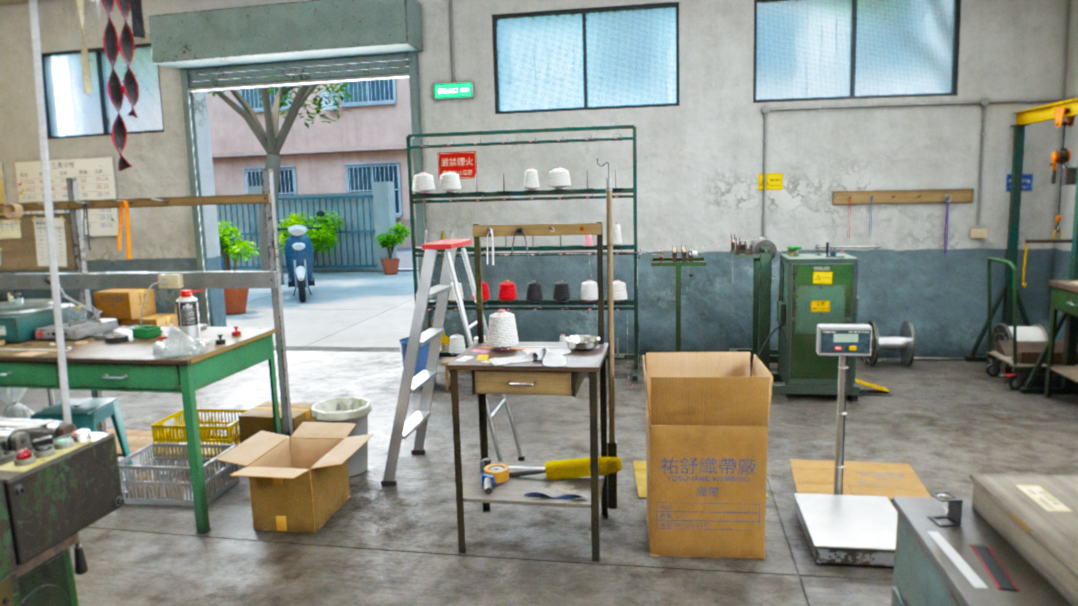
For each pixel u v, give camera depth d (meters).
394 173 20.403
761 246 5.295
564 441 4.332
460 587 2.742
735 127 6.100
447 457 4.118
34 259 4.058
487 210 6.581
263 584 2.791
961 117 5.780
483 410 3.350
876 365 5.916
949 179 5.866
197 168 7.013
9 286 4.093
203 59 6.427
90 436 1.441
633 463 3.942
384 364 6.445
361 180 20.604
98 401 3.772
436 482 3.762
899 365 5.892
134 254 7.289
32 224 4.026
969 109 5.761
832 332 3.168
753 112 6.057
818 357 4.931
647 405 3.116
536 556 2.965
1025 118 5.529
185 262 7.199
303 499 3.203
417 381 3.830
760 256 5.265
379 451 4.242
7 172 7.414
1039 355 5.031
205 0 6.750
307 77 6.641
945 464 3.786
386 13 6.069
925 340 6.088
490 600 2.648
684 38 6.063
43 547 1.299
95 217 7.287
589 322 6.572
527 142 5.746
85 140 7.194
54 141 7.259
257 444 3.453
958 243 5.927
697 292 6.363
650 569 2.835
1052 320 4.802
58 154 7.273
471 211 6.608
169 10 6.828
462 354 3.057
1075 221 4.791
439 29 6.410
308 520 3.215
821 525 2.960
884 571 2.755
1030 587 1.085
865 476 3.633
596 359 2.901
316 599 2.679
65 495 1.350
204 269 7.164
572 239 6.486
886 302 6.098
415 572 2.861
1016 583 1.098
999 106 5.718
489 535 3.160
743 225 6.209
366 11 6.096
